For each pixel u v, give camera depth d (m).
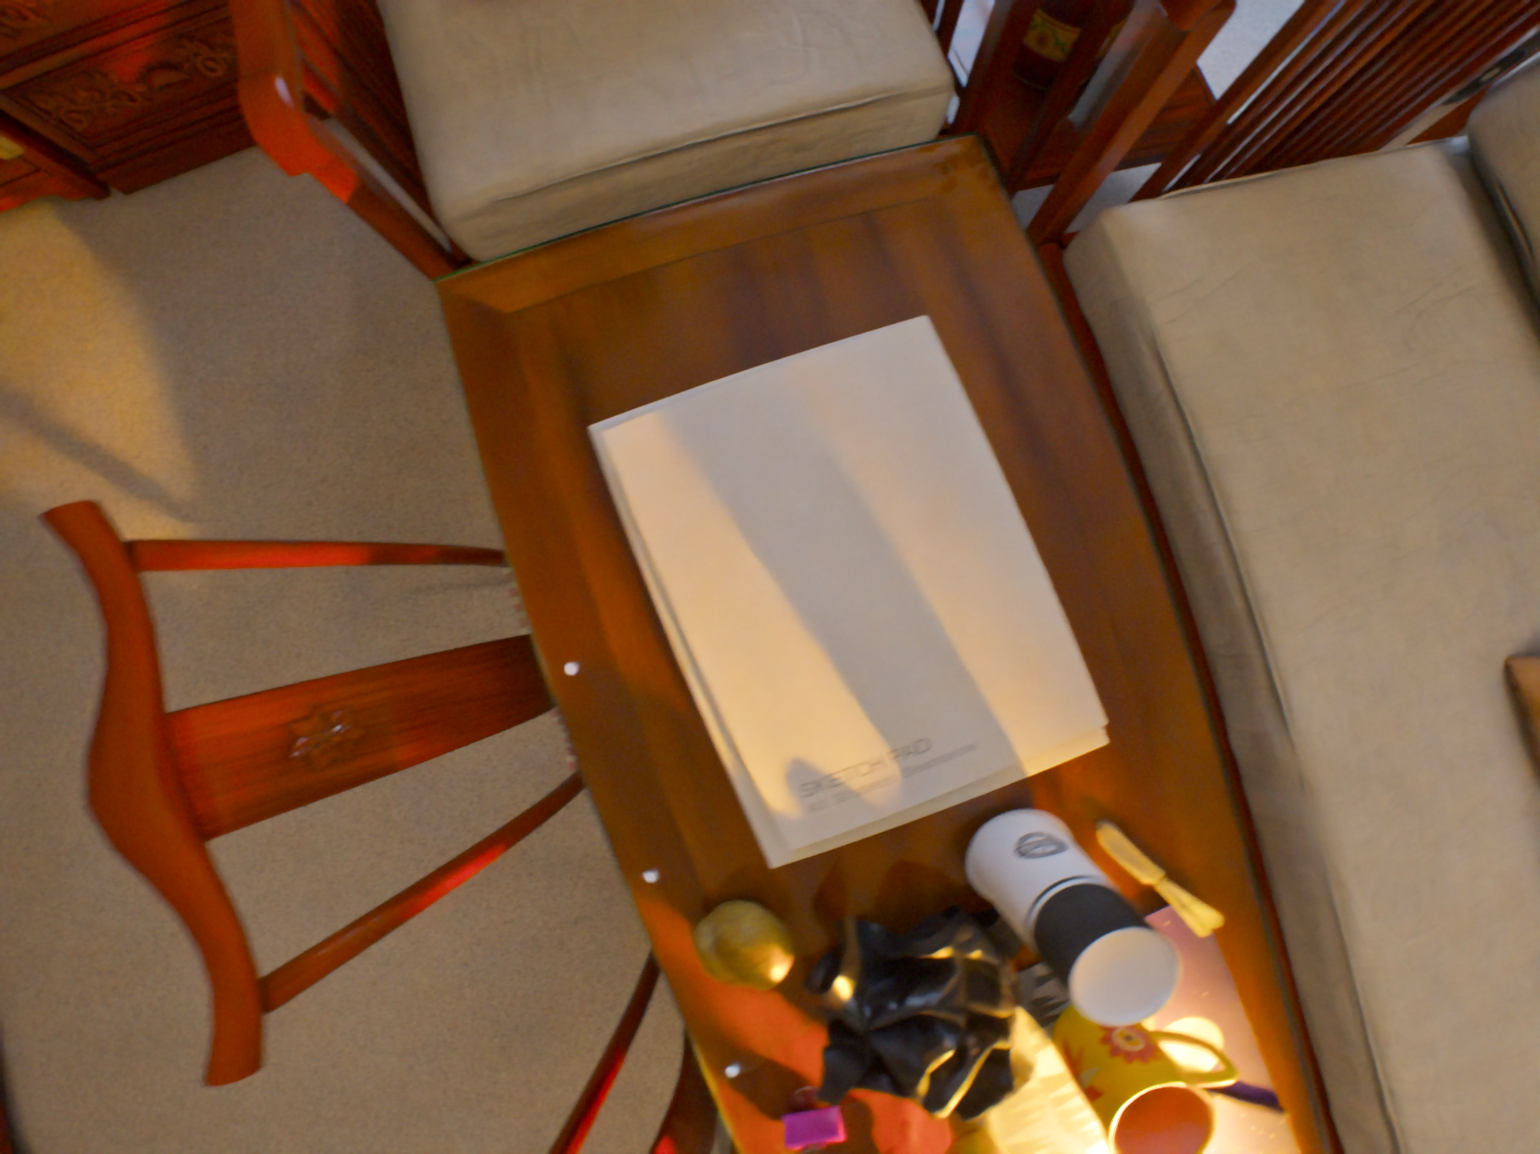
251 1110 0.968
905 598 0.440
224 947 0.260
